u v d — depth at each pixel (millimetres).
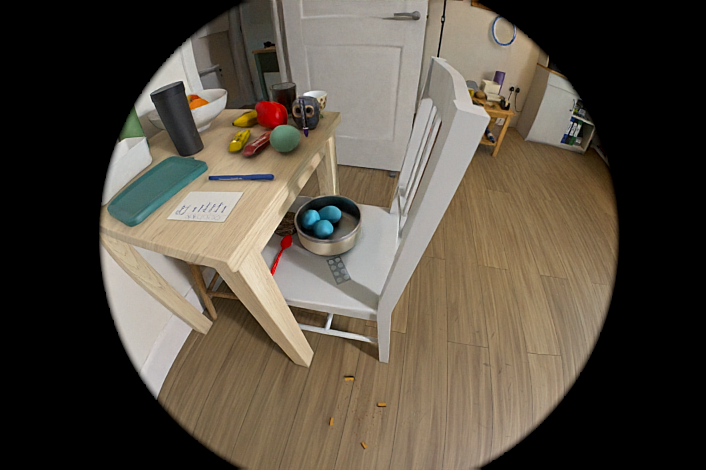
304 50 1319
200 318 893
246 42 2639
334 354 901
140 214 357
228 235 339
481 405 759
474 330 960
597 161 2163
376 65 1311
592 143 2350
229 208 381
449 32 2086
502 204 1555
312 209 758
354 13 1128
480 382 815
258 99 3215
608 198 1667
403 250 368
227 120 683
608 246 1279
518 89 2274
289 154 511
